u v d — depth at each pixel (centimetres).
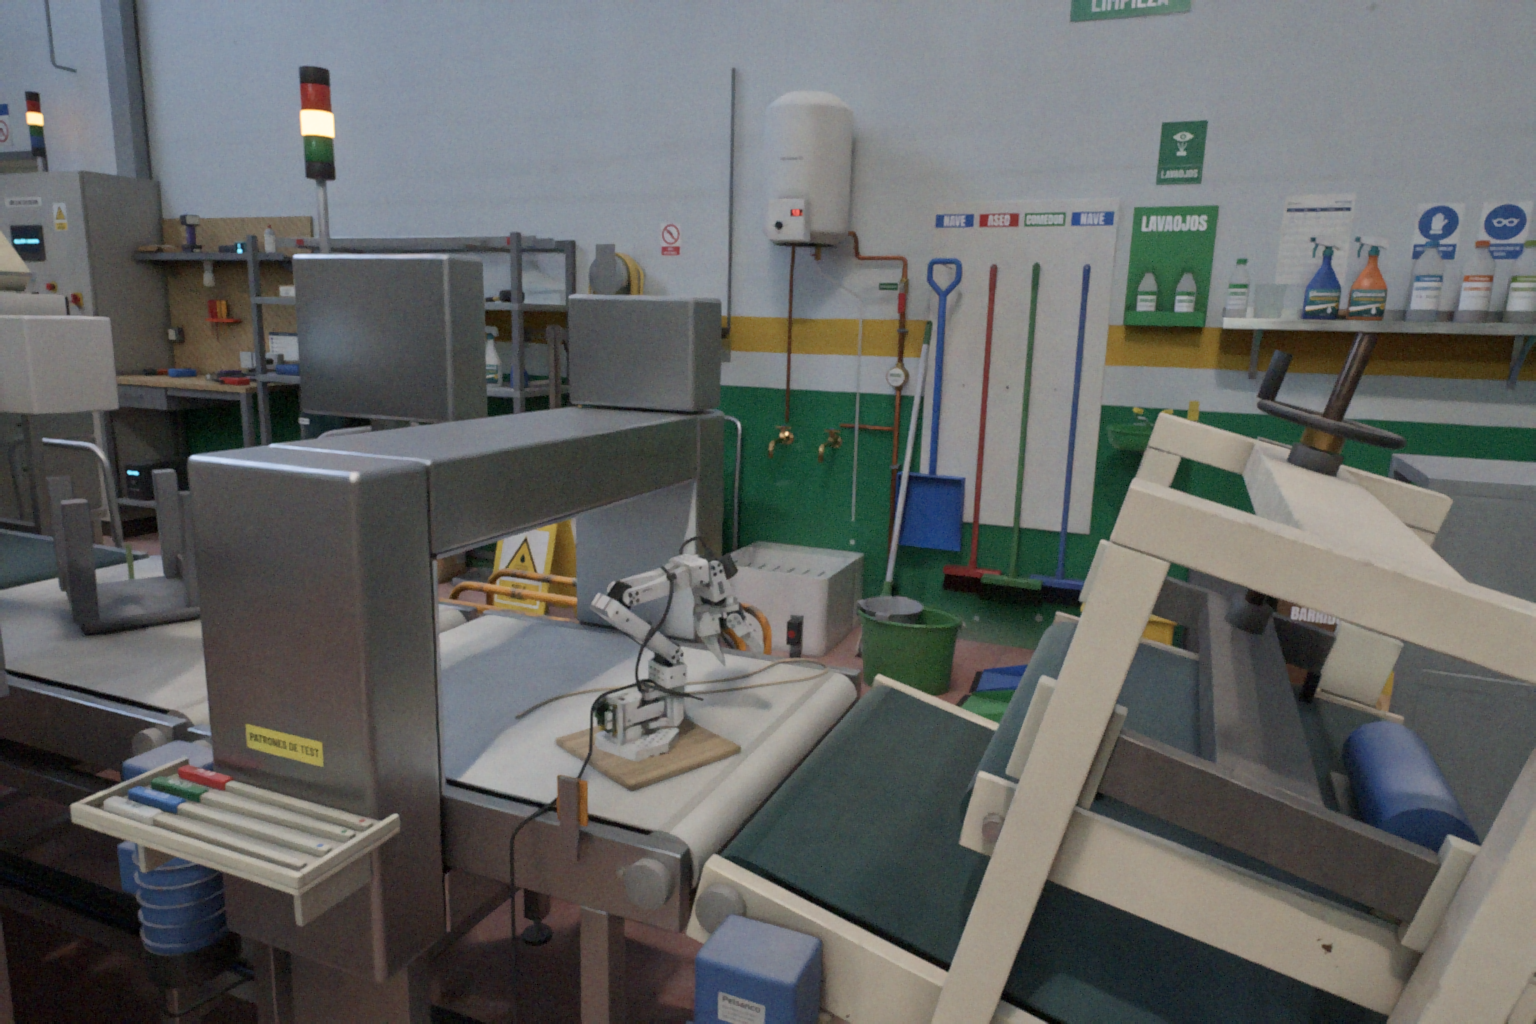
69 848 239.8
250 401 490.7
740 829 126.1
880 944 104.7
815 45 396.9
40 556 234.0
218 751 120.7
